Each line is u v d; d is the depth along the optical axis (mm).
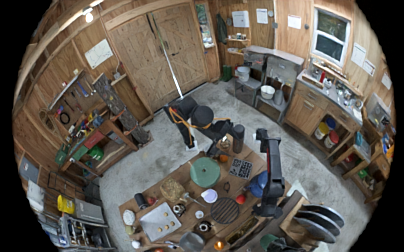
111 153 1718
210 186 699
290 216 447
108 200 1338
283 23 1146
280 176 341
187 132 780
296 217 393
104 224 1001
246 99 2309
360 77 450
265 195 342
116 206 1270
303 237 300
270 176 357
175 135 2060
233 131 461
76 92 1155
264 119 1891
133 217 585
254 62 1683
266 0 1037
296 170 1201
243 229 446
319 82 890
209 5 1746
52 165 773
